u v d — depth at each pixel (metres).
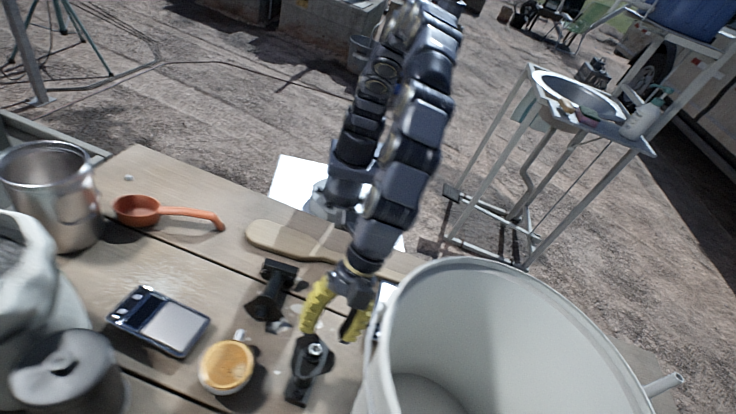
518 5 9.957
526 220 2.033
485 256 1.888
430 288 0.416
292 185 1.025
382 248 0.375
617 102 1.608
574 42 7.985
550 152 3.138
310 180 1.064
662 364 1.685
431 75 0.370
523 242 2.076
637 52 4.726
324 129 2.371
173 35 2.755
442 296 0.441
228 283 0.587
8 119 1.345
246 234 0.653
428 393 0.542
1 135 0.869
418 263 0.739
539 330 0.430
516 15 7.501
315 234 0.718
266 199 0.751
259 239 0.649
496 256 1.880
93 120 1.816
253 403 0.471
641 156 3.721
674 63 3.917
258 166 1.913
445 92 0.379
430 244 1.842
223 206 0.704
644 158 3.701
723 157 2.950
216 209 0.693
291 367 0.429
